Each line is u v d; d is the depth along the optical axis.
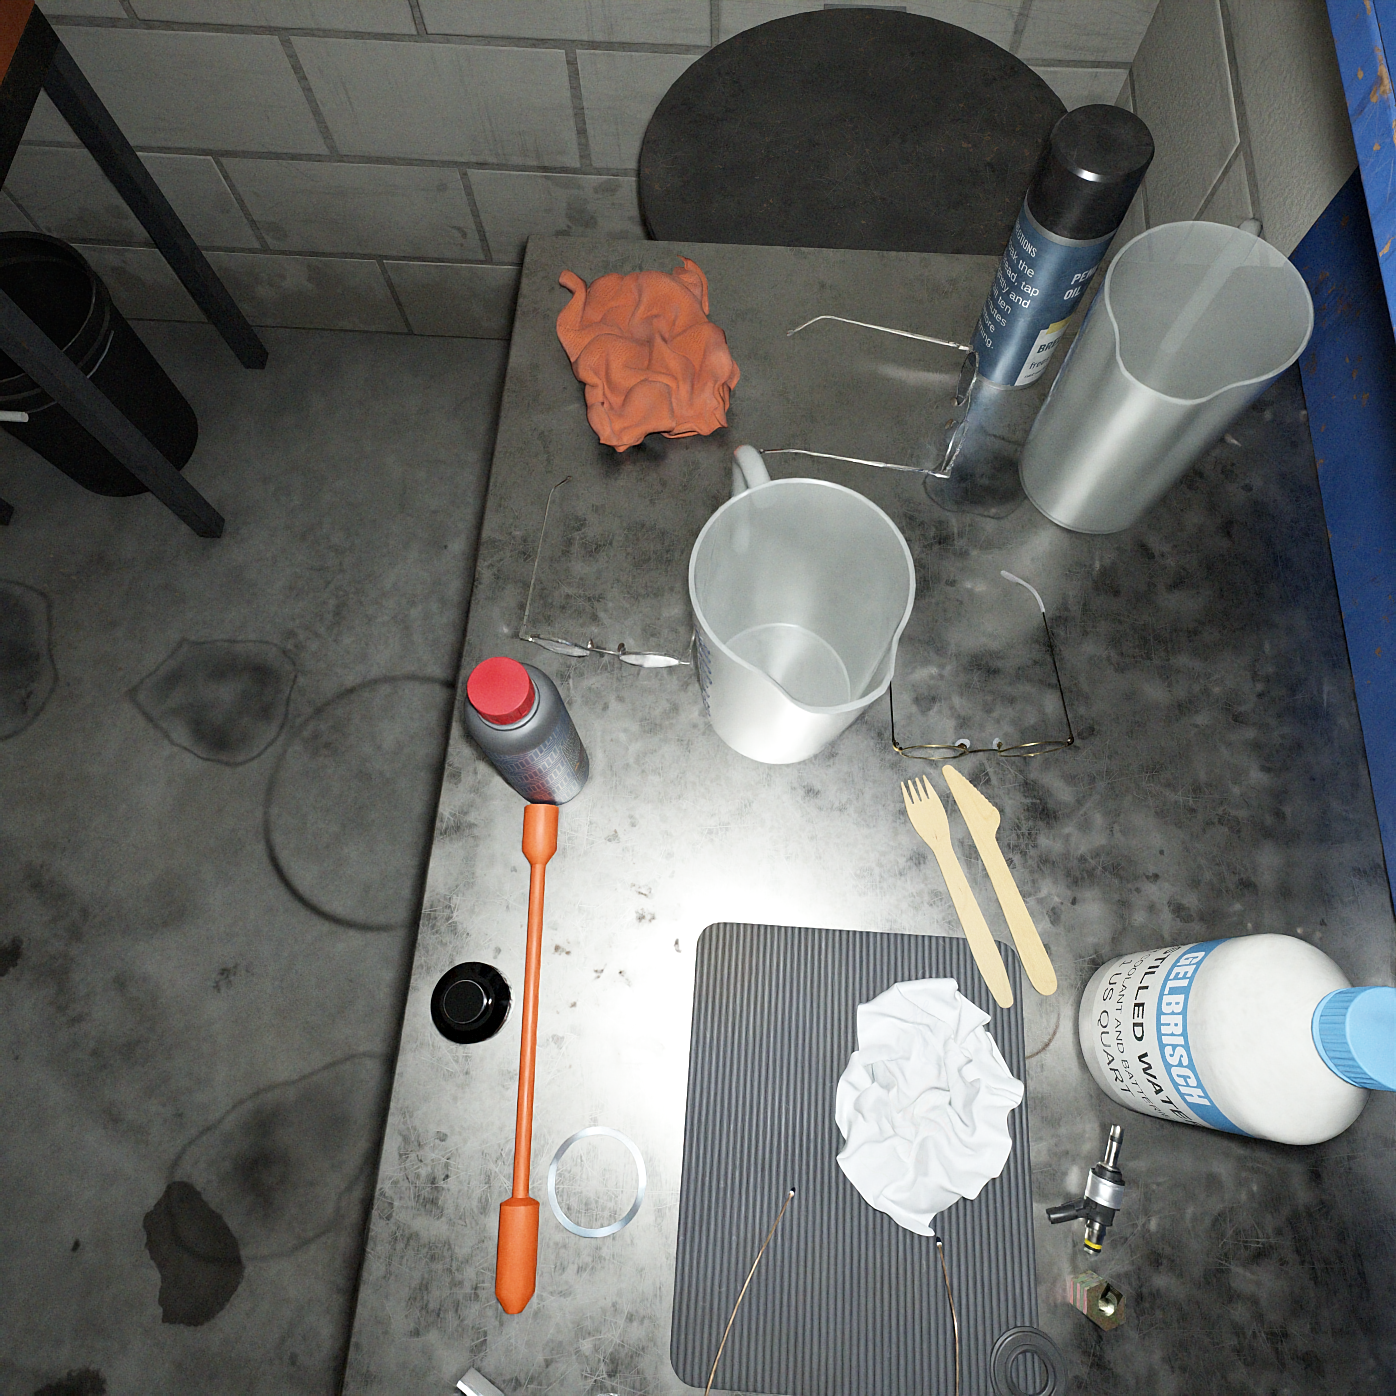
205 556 1.739
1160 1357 0.552
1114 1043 0.552
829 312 0.804
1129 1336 0.556
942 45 1.105
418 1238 0.575
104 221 1.674
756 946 0.625
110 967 1.498
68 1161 1.406
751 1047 0.604
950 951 0.623
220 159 1.533
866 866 0.647
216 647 1.679
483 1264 0.570
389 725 1.628
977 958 0.620
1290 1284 0.564
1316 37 0.859
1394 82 0.311
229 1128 1.419
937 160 1.046
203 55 1.366
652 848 0.652
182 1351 1.326
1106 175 0.585
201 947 1.507
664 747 0.677
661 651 0.701
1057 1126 0.593
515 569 0.725
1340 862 0.646
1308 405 0.764
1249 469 0.750
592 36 1.298
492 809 0.662
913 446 0.759
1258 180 0.940
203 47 1.355
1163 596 0.713
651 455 0.758
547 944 0.631
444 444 1.817
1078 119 0.600
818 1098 0.594
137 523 1.763
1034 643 0.701
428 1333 0.558
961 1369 0.546
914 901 0.639
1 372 1.663
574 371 0.761
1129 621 0.707
